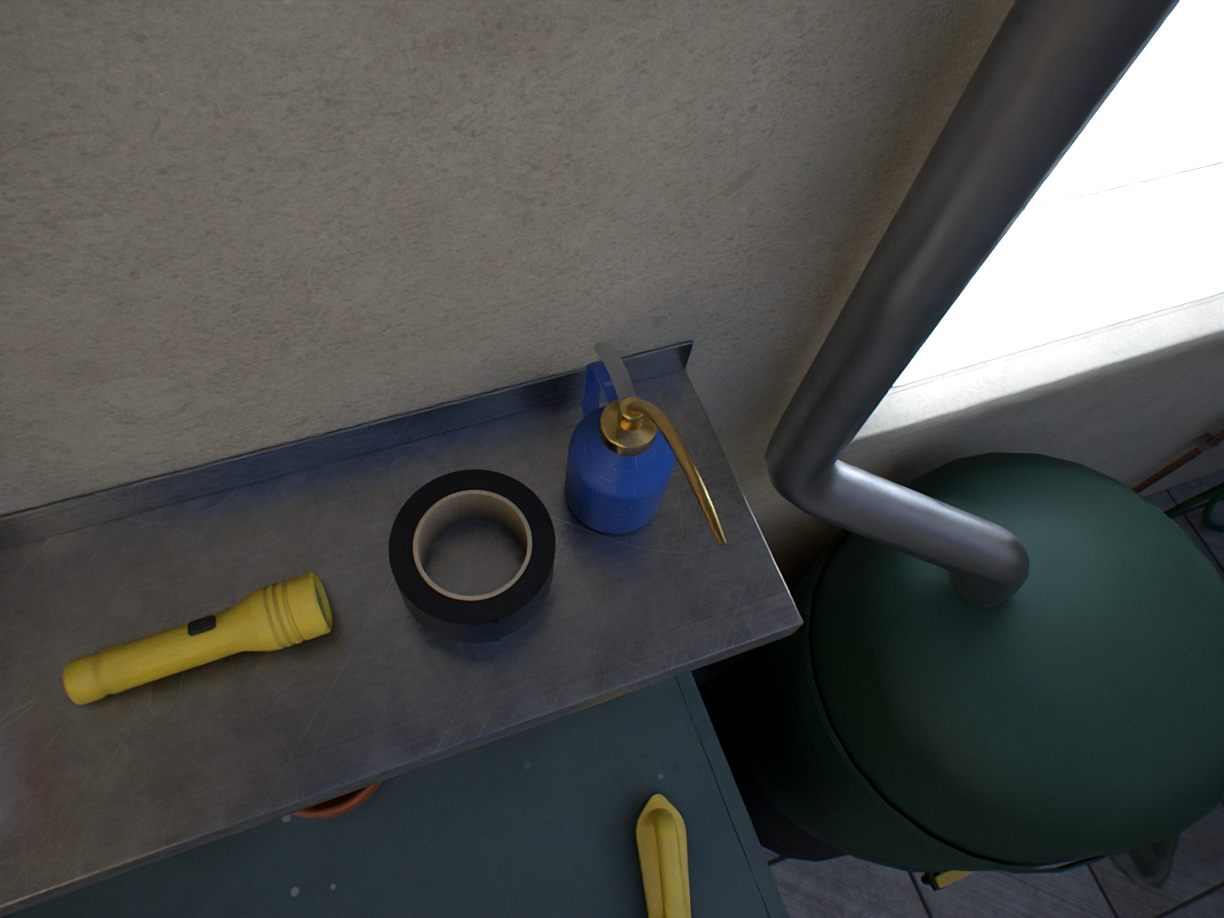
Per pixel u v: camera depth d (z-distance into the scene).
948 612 0.982
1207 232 1.132
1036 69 0.432
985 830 0.984
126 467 0.572
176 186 0.394
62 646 0.571
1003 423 1.234
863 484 0.893
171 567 0.602
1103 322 1.041
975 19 0.482
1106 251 1.083
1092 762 0.917
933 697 0.950
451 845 1.038
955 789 0.954
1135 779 0.914
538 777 1.083
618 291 0.595
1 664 0.562
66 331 0.448
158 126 0.364
